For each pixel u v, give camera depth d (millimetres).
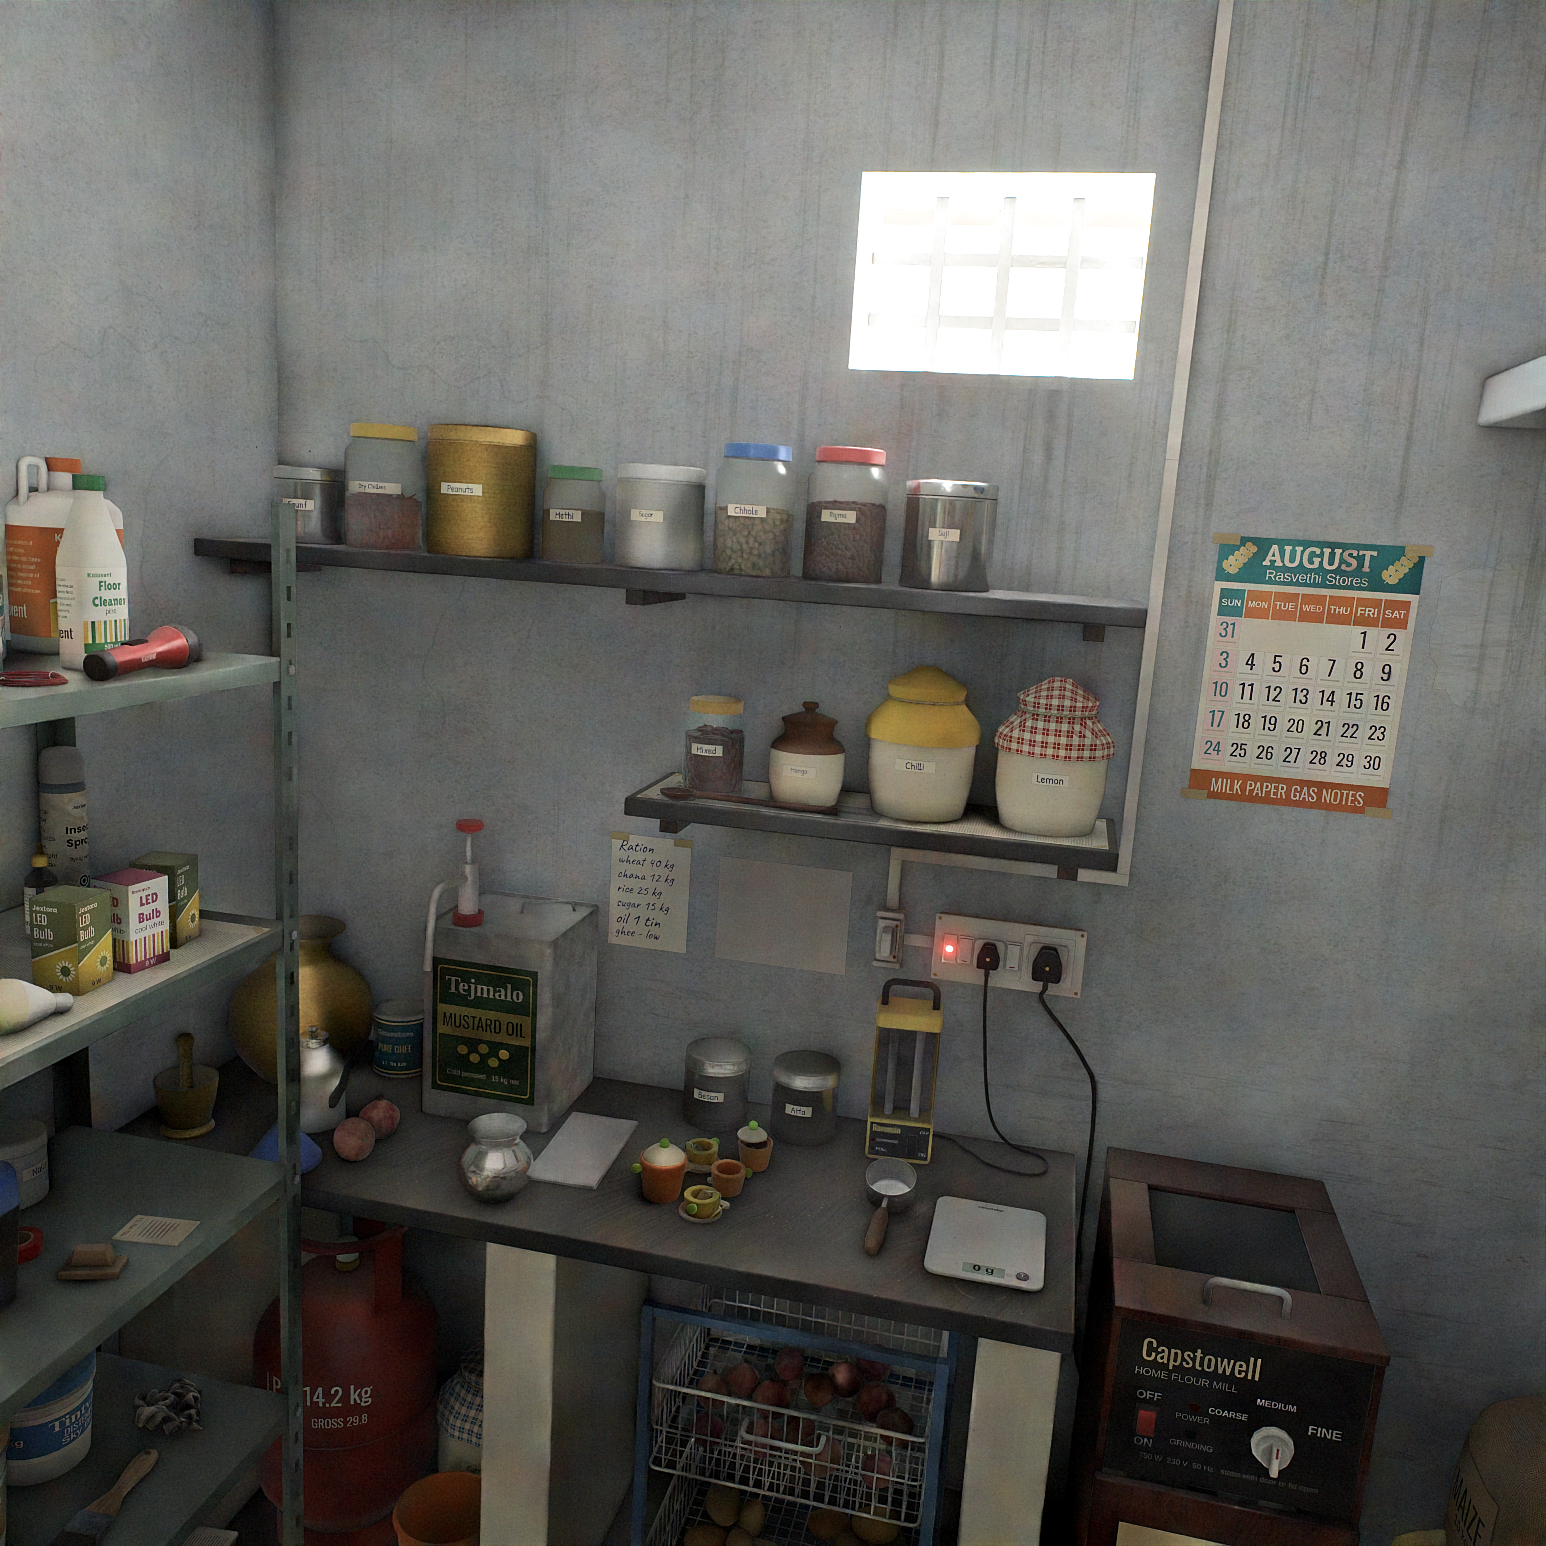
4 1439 1627
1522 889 2025
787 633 2220
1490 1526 1872
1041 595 2022
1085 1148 2259
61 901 1528
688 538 2071
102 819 2035
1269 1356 1685
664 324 2176
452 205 2223
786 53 2057
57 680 1426
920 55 2013
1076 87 1971
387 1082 2366
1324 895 2094
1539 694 1972
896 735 1994
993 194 2145
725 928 2340
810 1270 1855
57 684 1427
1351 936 2096
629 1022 2417
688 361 2178
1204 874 2132
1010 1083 2270
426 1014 2217
